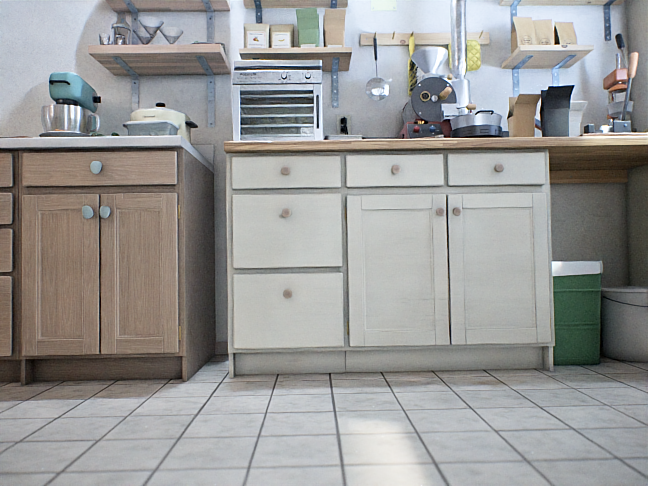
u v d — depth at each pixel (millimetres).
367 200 2008
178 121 2247
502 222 2021
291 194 2006
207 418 1506
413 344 1991
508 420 1440
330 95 2602
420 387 1821
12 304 1934
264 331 1983
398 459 1176
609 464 1128
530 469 1109
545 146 2005
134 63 2414
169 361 2022
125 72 2536
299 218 2001
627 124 2091
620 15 2642
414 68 2578
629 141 2009
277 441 1307
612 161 2357
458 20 2428
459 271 2004
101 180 1948
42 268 1941
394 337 1991
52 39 2589
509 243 2019
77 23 2594
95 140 1934
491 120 2026
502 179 2019
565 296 2139
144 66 2456
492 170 2020
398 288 2005
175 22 2603
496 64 2622
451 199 2013
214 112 2587
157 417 1524
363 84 2607
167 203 1949
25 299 1928
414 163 2016
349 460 1175
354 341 1987
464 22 2434
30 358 1940
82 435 1377
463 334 1995
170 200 1950
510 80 2621
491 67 2621
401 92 2609
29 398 1771
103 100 2582
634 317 2176
